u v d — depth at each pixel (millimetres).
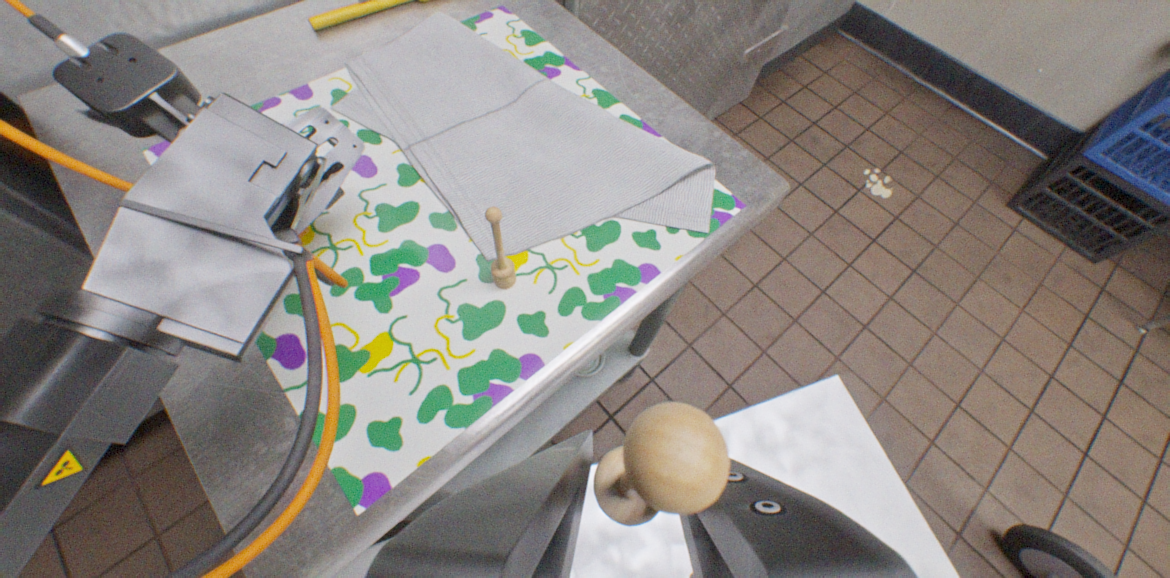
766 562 62
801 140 1765
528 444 927
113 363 167
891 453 1213
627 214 457
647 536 489
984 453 1233
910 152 1782
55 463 158
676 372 1273
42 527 159
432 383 364
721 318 1367
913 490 1172
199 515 1022
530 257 427
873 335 1384
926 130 1854
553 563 100
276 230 268
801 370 1306
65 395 161
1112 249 1518
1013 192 1722
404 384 362
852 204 1628
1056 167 1571
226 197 203
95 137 456
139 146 455
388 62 532
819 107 1868
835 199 1632
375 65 529
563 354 386
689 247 447
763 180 501
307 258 210
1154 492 1219
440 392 361
